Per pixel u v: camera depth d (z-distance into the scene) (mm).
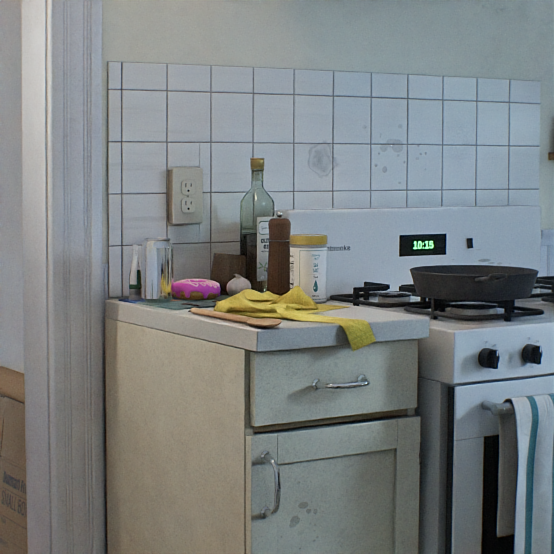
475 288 2704
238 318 2509
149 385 2756
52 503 2903
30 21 2886
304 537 2529
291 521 2511
